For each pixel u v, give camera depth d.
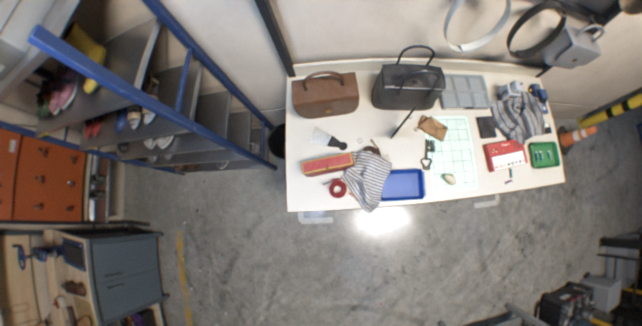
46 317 0.630
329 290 1.648
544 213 1.657
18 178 0.642
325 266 1.688
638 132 1.718
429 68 0.817
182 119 0.697
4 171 0.519
